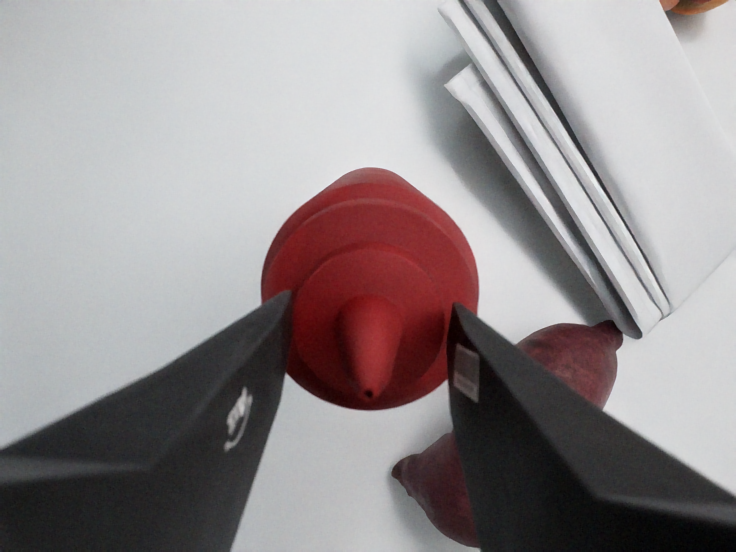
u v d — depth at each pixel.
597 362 0.301
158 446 0.056
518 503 0.071
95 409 0.062
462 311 0.102
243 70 0.351
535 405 0.070
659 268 0.324
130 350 0.338
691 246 0.336
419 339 0.110
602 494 0.054
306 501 0.345
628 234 0.324
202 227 0.345
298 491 0.344
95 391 0.335
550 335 0.313
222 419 0.071
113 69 0.343
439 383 0.122
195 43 0.348
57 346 0.333
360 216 0.113
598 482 0.056
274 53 0.353
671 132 0.329
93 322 0.336
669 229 0.325
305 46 0.355
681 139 0.332
